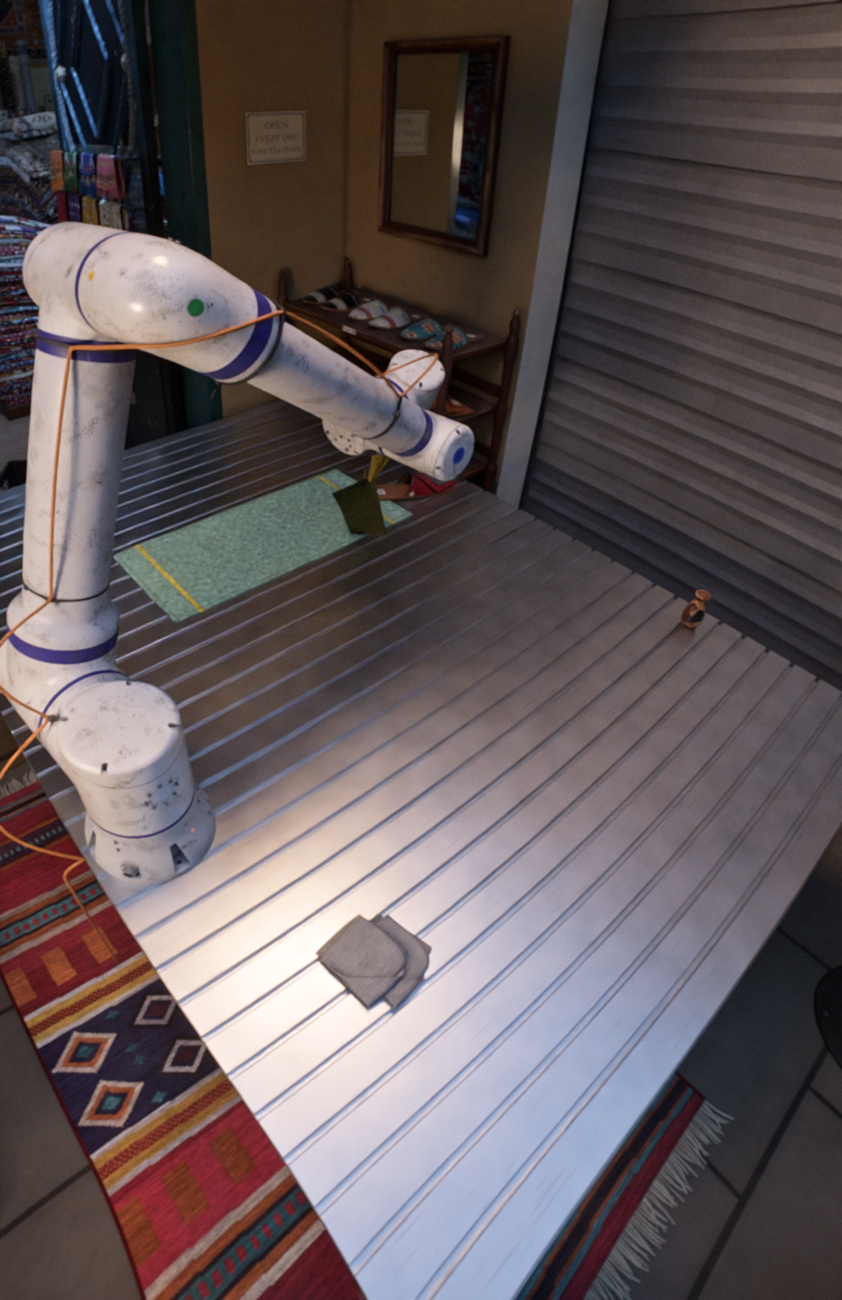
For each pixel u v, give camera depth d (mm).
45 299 721
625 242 1719
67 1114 1227
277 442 2038
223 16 1713
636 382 1888
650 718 1162
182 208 2058
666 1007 762
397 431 973
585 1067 714
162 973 832
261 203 2119
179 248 633
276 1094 707
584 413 2090
